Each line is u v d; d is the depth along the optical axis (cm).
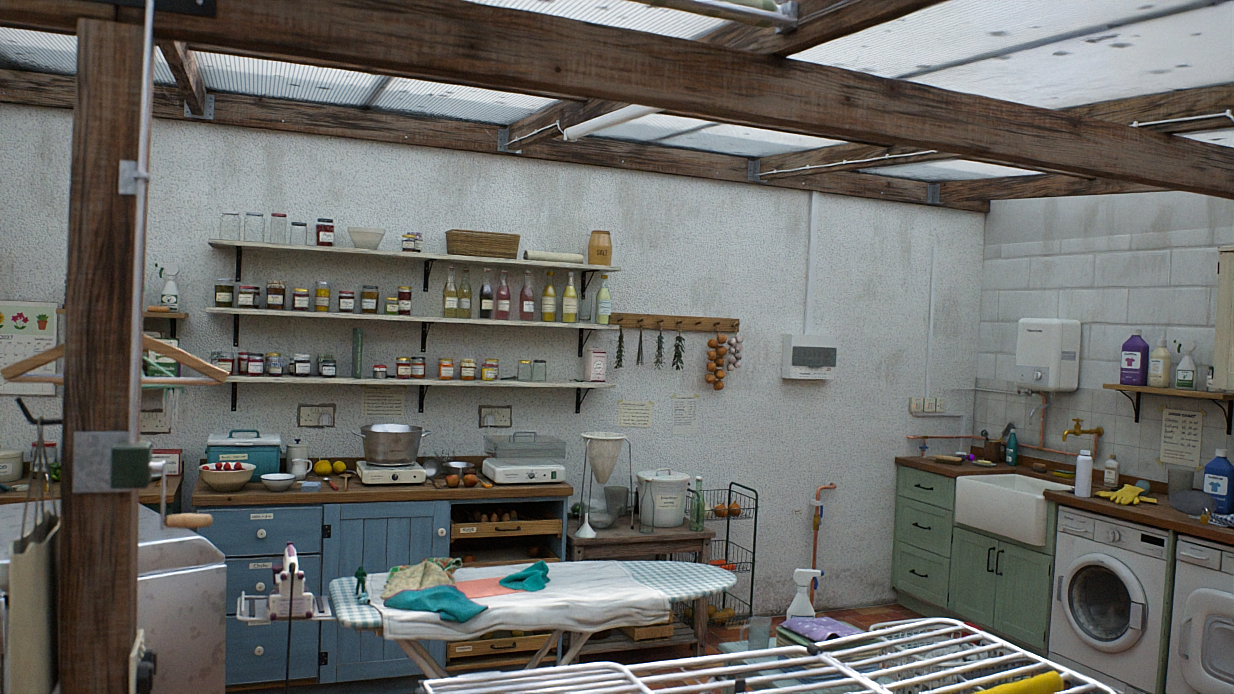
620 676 187.6
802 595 289.4
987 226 554.2
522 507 442.2
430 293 427.0
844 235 516.1
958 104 231.5
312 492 358.7
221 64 323.6
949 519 494.7
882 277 527.6
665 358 475.5
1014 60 242.3
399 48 177.0
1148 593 382.5
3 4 150.7
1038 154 243.0
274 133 397.4
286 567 208.1
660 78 198.9
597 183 457.1
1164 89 259.0
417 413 426.8
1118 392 462.6
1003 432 528.4
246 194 394.0
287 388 403.9
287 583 205.8
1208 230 420.2
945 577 495.6
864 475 528.2
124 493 159.4
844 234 516.1
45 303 364.3
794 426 508.1
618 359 465.3
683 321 467.6
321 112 400.3
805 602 289.2
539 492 393.1
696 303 481.3
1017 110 239.5
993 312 547.1
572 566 261.9
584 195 454.7
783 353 502.0
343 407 413.7
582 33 191.5
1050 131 244.4
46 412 367.1
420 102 380.6
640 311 469.0
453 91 350.5
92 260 156.0
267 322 399.6
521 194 442.1
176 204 383.3
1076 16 199.6
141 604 241.2
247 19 166.1
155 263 375.2
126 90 156.9
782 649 212.1
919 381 541.2
